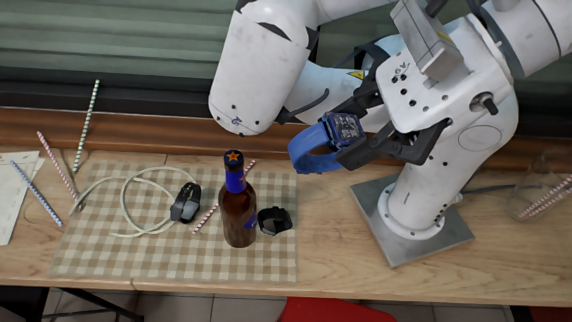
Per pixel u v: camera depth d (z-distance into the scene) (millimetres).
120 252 633
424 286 629
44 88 758
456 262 660
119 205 688
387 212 687
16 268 606
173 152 757
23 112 774
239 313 1466
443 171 529
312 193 731
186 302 1479
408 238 664
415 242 664
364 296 629
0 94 752
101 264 618
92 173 728
